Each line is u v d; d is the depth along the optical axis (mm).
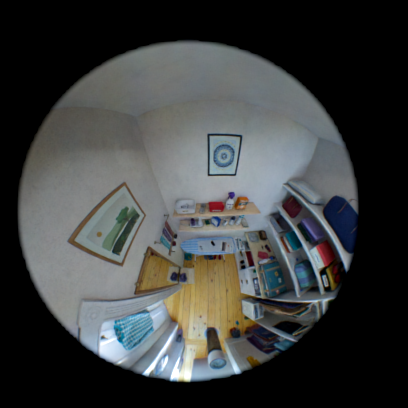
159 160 671
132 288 366
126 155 401
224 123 413
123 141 349
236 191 850
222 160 625
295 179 567
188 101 320
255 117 319
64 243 107
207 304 1193
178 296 1381
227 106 315
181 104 338
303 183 432
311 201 331
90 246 201
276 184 689
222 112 355
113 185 341
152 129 471
